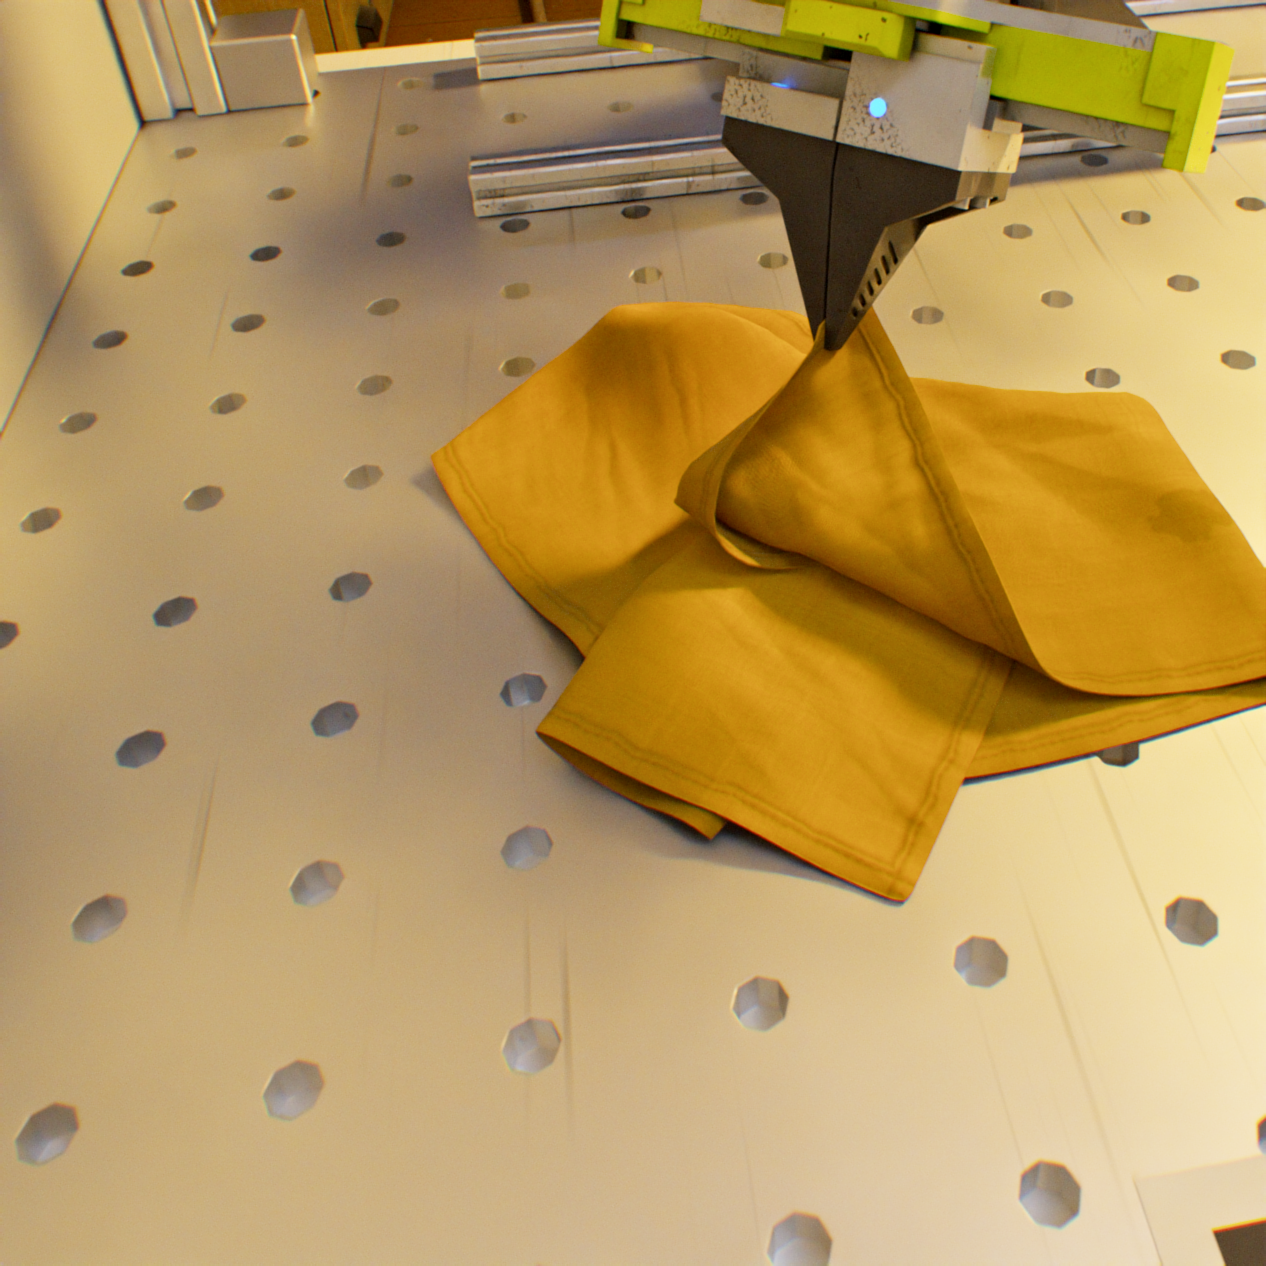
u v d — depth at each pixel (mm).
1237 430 471
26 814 358
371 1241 275
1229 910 329
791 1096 296
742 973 319
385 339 525
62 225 562
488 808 357
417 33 2538
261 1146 290
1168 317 525
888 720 368
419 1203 281
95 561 432
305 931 330
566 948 325
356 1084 300
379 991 317
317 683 391
